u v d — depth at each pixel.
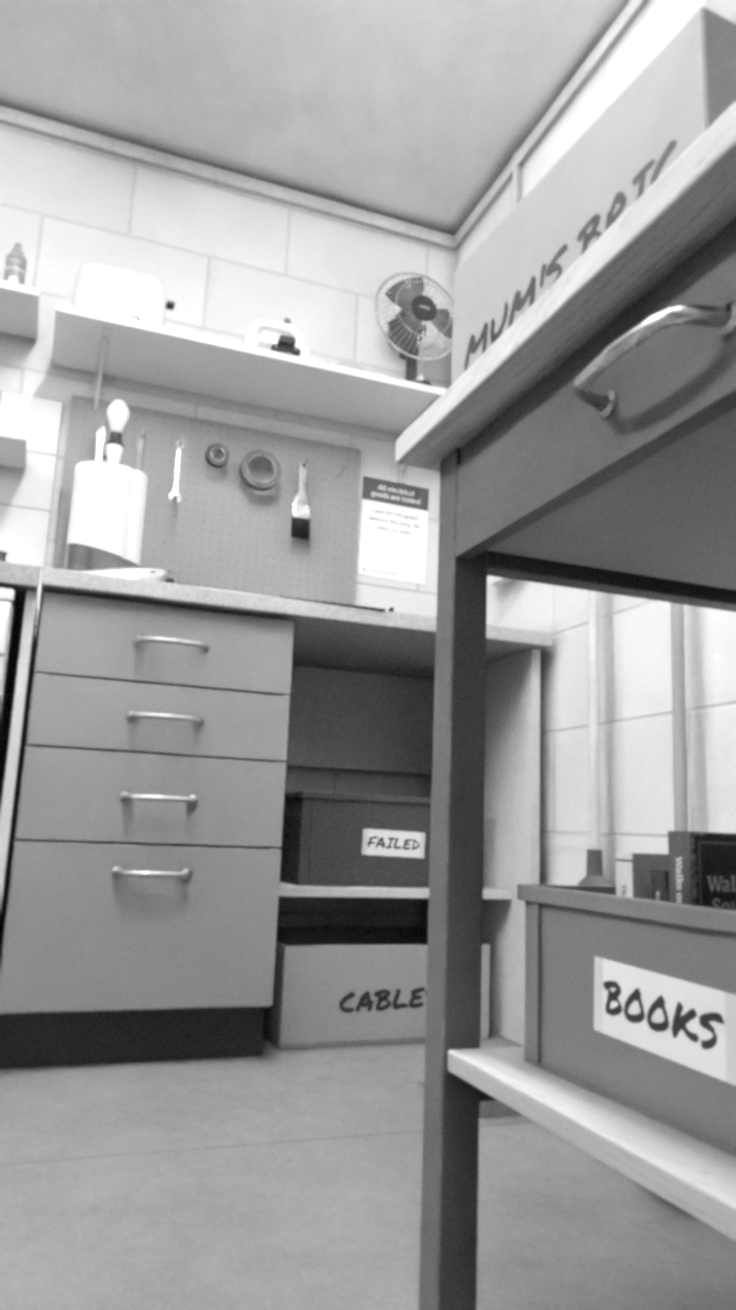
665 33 1.943
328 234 2.747
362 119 2.448
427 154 2.565
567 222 0.819
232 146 2.565
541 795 2.083
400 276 2.567
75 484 2.160
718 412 0.584
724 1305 0.888
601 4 2.083
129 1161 1.200
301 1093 1.539
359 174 2.654
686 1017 0.624
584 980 0.732
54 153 2.483
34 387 2.355
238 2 2.115
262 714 1.829
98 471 2.154
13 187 2.427
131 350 2.295
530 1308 0.867
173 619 1.798
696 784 1.607
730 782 1.530
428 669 2.421
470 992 0.844
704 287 0.593
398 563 2.639
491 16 2.125
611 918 0.710
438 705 0.912
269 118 2.458
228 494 2.469
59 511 2.303
